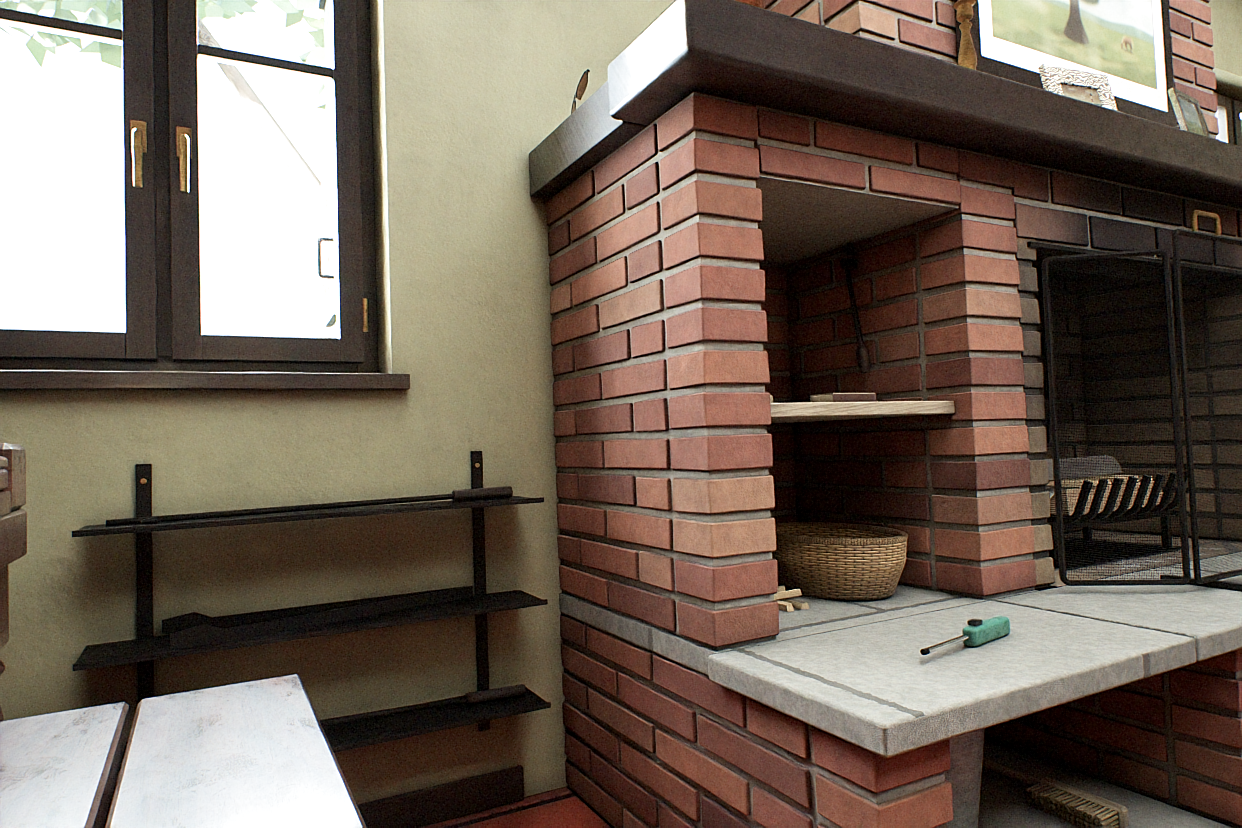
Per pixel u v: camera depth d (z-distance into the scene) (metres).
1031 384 1.604
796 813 1.043
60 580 1.307
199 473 1.411
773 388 1.941
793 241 1.745
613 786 1.509
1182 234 1.539
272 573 1.459
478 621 1.630
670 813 1.322
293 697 0.797
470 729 1.619
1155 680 1.421
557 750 1.707
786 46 1.201
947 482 1.562
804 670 1.092
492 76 1.719
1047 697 1.016
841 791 0.967
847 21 1.704
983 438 1.518
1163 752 1.412
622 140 1.436
